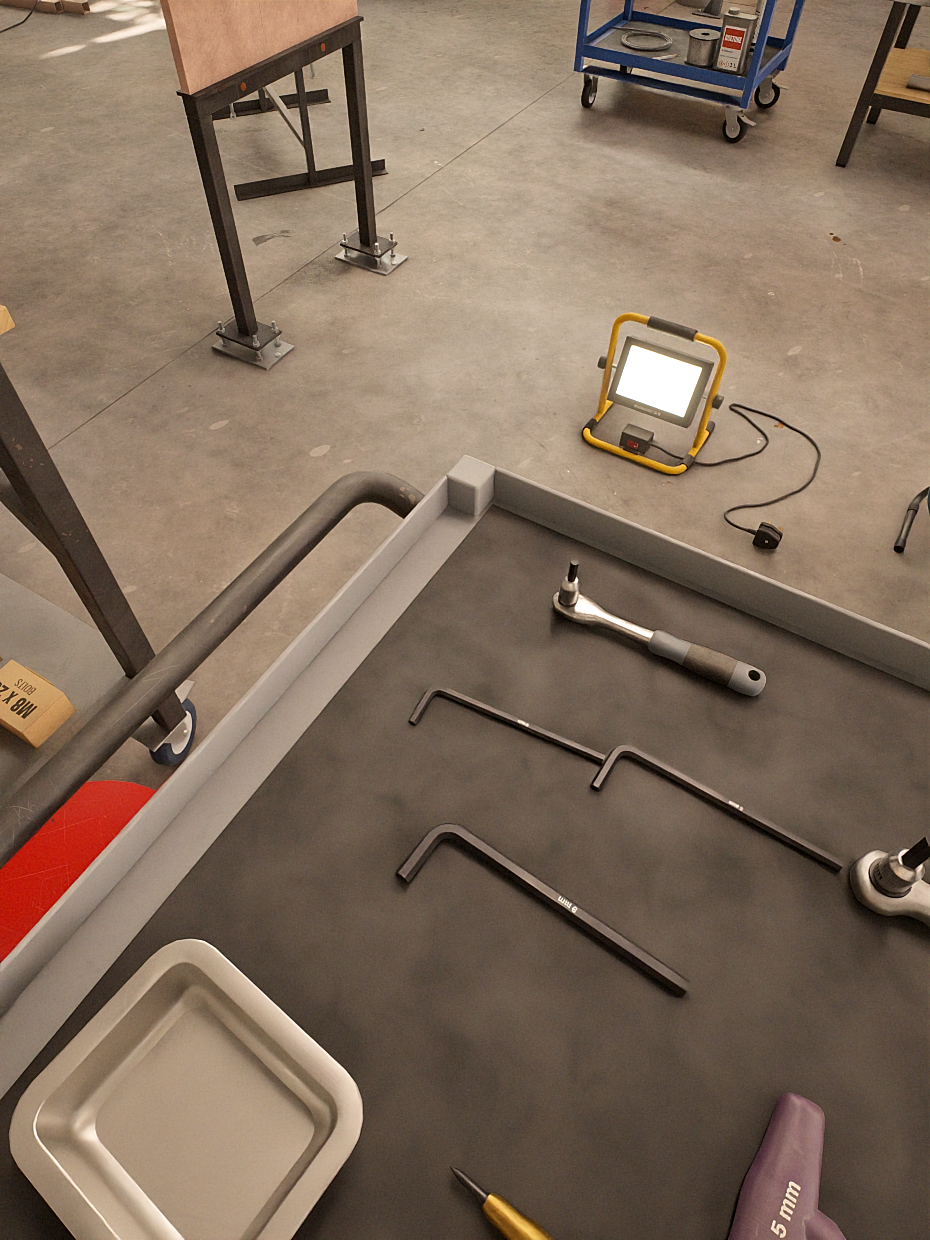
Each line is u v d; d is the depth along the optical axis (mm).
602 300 2383
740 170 2921
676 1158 361
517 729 497
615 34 3220
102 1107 369
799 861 446
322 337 2260
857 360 2203
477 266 2500
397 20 3917
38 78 3438
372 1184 355
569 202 2763
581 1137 366
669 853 448
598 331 2284
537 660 529
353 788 472
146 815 435
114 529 1797
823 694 513
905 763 483
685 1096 376
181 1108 369
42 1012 399
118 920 427
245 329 2156
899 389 2124
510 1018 396
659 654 525
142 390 2107
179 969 383
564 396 2099
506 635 541
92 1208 322
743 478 1908
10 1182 355
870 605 1671
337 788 472
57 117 3186
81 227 2641
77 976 409
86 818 934
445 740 492
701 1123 370
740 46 2899
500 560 583
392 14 3972
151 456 1948
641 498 1865
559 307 2359
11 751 1121
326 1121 365
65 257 2523
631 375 1889
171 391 2105
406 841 452
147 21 3893
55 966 412
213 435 1997
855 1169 359
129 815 939
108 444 1974
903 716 504
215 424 2023
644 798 469
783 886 437
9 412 805
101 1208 326
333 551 1758
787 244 2592
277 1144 361
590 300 2383
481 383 2132
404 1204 351
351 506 595
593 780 472
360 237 2463
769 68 2967
